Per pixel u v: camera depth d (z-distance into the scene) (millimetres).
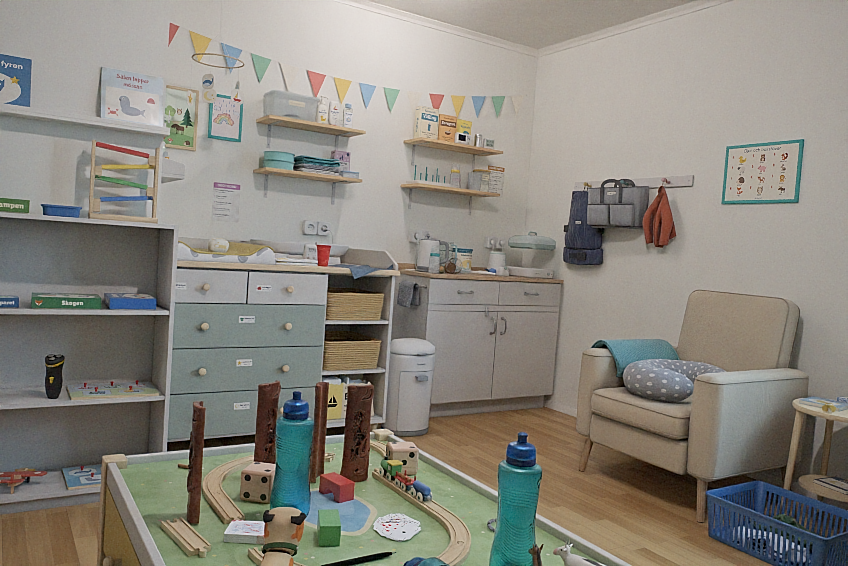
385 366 3585
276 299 3213
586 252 4292
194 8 3586
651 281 3949
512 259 4871
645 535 2579
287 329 3223
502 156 4752
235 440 3402
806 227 3206
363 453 1626
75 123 2581
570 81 4567
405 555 1260
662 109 3925
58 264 2612
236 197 3780
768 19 3400
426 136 4230
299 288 3270
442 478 1696
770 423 2873
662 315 3876
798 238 3236
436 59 4404
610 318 4200
